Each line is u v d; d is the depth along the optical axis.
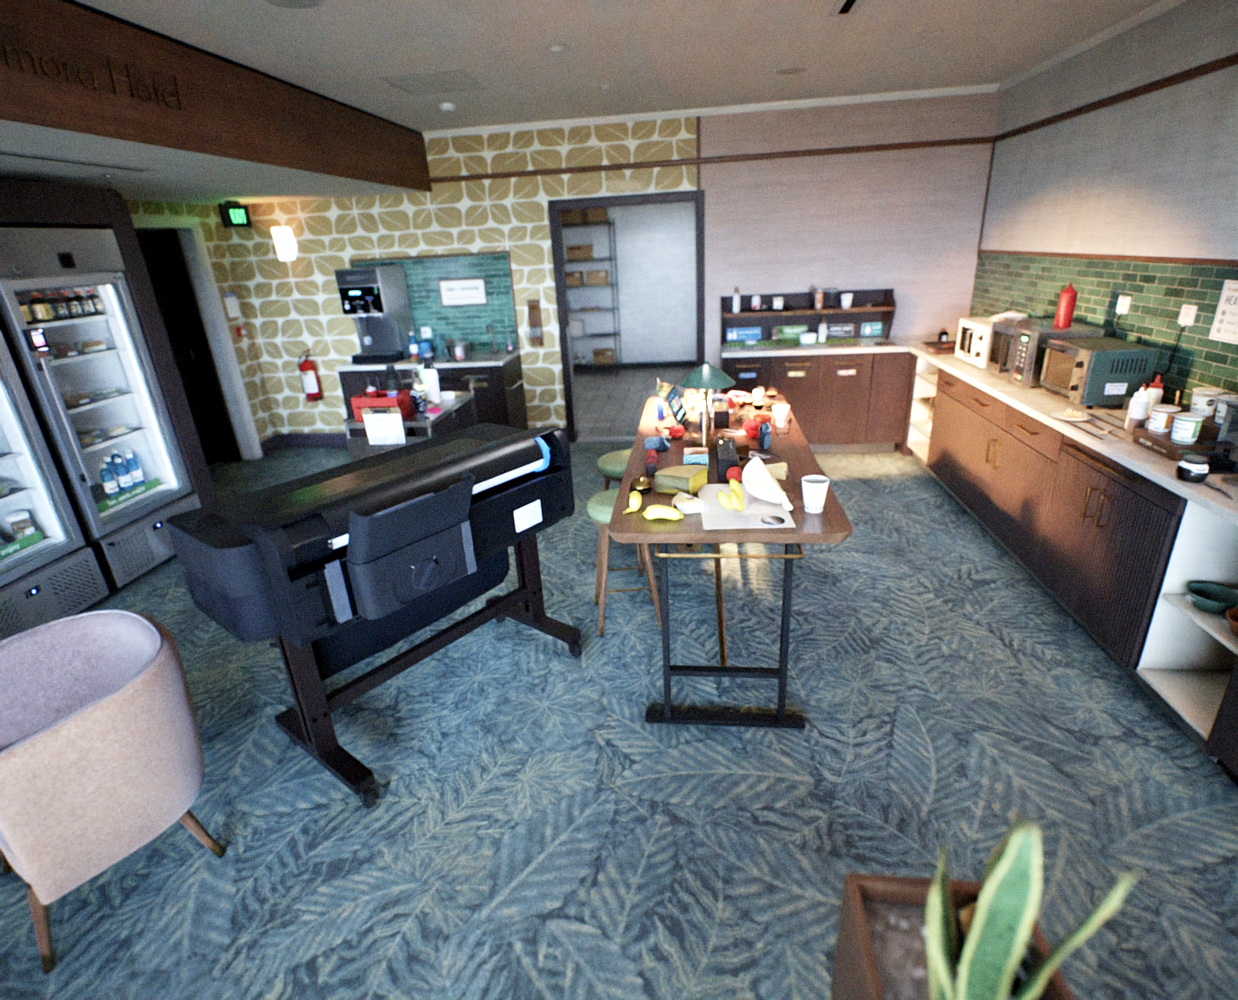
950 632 3.052
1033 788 2.189
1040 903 1.820
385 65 3.493
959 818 2.095
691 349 9.619
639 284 9.361
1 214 3.206
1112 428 2.855
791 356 5.272
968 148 5.066
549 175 5.498
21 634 2.064
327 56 3.281
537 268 5.796
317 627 1.986
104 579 3.832
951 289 5.458
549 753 2.466
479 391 5.647
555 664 2.990
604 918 1.851
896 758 2.347
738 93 4.675
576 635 2.987
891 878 1.169
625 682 2.839
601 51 3.462
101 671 2.168
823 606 3.325
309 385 6.302
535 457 2.559
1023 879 0.766
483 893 1.944
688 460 2.552
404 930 1.851
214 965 1.788
